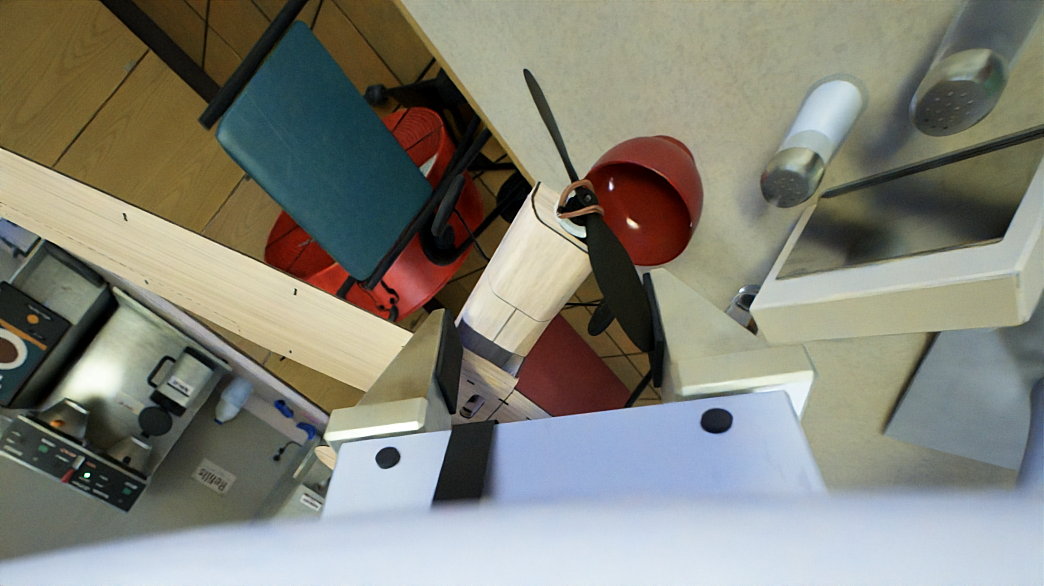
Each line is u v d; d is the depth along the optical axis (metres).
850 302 0.386
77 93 1.826
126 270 0.190
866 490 0.803
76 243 0.183
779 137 0.429
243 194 2.128
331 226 0.909
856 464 0.759
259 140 0.815
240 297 0.186
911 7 0.323
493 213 1.426
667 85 0.440
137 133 1.927
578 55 0.458
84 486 2.174
